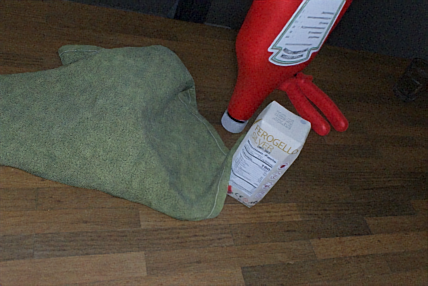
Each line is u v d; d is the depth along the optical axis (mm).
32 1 480
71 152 321
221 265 338
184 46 526
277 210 398
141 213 344
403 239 431
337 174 464
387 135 552
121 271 306
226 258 344
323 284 360
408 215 459
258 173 346
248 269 344
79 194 336
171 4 1825
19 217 306
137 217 340
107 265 305
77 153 321
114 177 325
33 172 319
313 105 539
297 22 324
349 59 661
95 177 324
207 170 389
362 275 381
